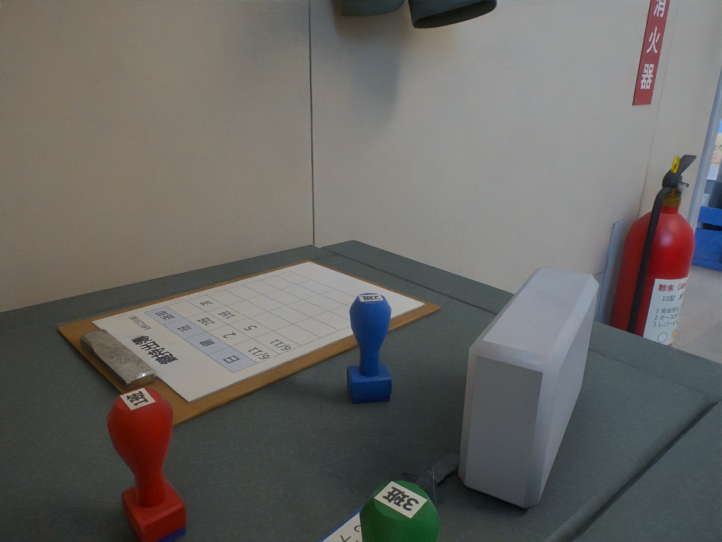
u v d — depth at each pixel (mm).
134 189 507
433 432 288
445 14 626
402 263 566
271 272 512
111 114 477
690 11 1131
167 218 535
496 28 765
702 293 2175
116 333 388
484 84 781
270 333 389
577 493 246
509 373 216
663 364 367
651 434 288
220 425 293
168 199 530
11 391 324
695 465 265
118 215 504
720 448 277
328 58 603
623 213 1188
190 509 236
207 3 503
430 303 447
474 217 851
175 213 539
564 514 234
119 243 511
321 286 478
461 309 443
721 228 2723
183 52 502
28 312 433
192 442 279
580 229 1082
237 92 546
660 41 1078
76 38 445
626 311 1159
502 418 224
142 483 212
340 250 608
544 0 816
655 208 1058
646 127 1146
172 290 479
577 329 245
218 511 235
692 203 1430
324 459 267
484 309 455
